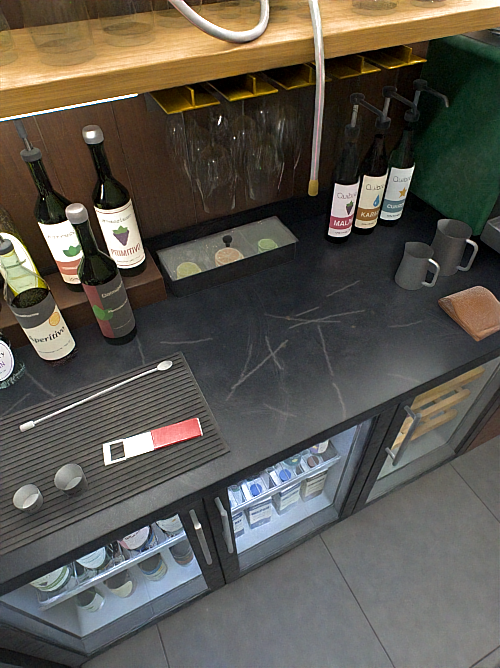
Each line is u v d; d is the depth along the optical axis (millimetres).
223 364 909
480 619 1362
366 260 1130
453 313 989
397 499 1615
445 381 980
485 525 1549
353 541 1519
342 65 726
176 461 762
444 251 1042
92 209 956
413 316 994
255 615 1377
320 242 1183
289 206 1191
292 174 1135
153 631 1352
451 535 1528
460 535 1528
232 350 934
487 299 1004
